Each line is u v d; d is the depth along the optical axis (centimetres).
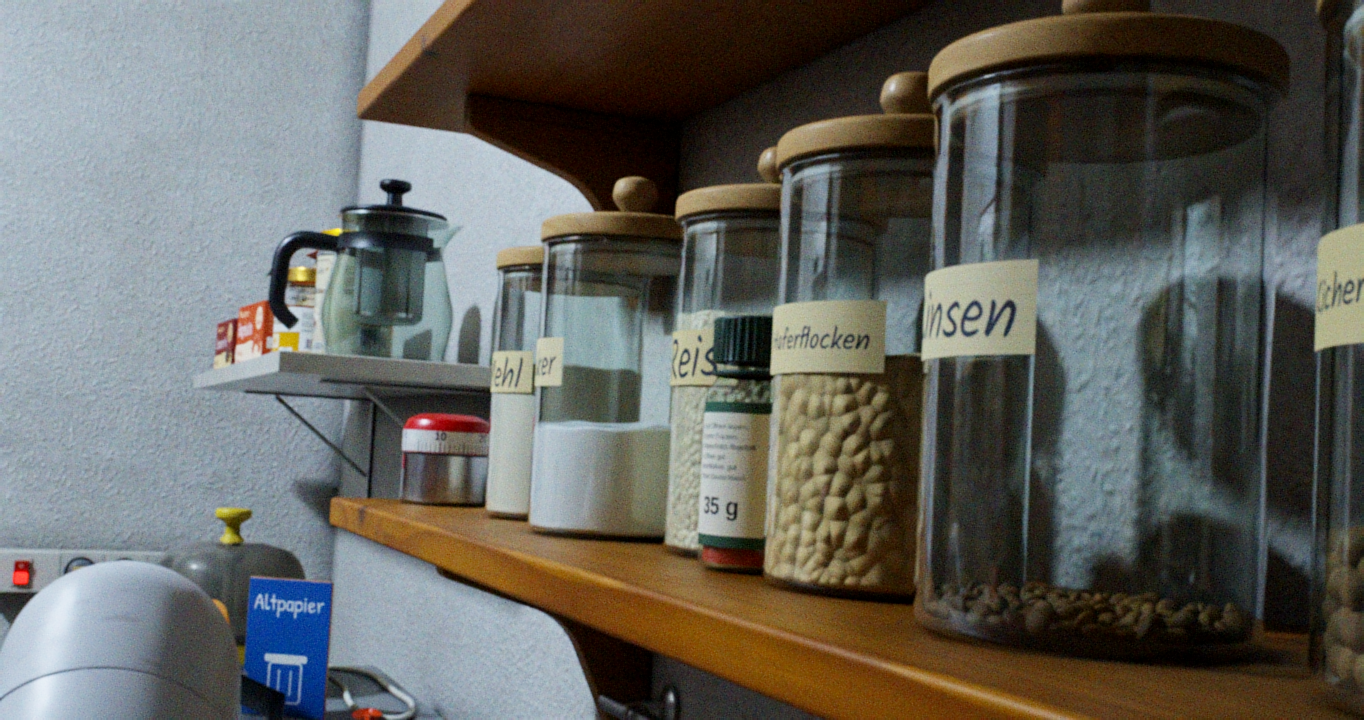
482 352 142.3
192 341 201.9
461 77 89.3
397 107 98.5
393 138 190.2
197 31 203.3
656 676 96.4
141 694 43.4
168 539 199.9
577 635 95.0
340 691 137.8
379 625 176.9
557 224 72.1
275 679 123.7
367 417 193.0
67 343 195.4
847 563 47.2
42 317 194.3
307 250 208.6
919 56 71.5
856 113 76.9
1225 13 52.5
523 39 80.1
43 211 194.7
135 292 199.1
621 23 76.1
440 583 151.0
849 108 77.7
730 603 44.1
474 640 137.6
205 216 203.1
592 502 69.9
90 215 197.0
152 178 200.4
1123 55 35.9
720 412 55.6
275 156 207.2
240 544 133.8
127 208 199.0
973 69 38.0
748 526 54.7
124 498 197.7
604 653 95.7
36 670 43.8
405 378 121.1
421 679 155.6
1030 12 63.3
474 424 97.5
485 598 135.2
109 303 197.7
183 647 45.8
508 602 128.4
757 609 42.8
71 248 196.0
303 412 207.7
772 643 38.6
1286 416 48.5
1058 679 31.8
